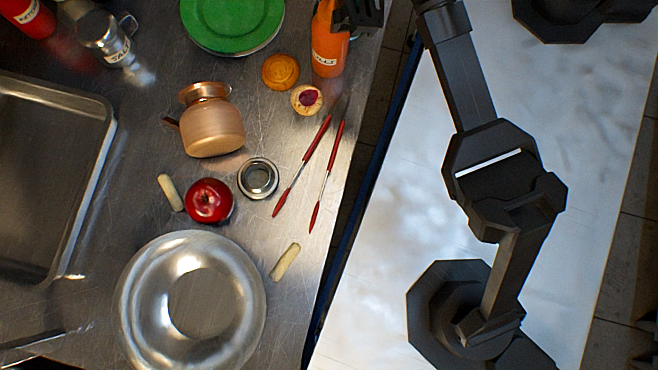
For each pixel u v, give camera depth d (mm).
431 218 833
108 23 709
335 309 800
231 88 791
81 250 733
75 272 726
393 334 793
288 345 709
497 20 913
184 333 708
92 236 738
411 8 1762
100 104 719
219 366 664
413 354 786
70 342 705
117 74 793
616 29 913
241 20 796
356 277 811
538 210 448
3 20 786
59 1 815
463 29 453
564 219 836
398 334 793
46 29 786
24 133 769
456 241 825
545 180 446
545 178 447
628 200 1625
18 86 746
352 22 528
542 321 800
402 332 793
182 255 712
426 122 869
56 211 744
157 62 798
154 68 796
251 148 770
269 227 745
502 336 716
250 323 688
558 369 733
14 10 711
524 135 466
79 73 793
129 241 737
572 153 861
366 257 818
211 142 677
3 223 739
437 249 822
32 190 750
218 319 713
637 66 898
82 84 789
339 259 1372
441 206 838
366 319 797
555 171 853
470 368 774
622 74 894
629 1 866
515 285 542
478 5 919
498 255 495
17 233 736
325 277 1560
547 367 734
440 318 726
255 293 693
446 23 449
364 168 1636
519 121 872
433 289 800
